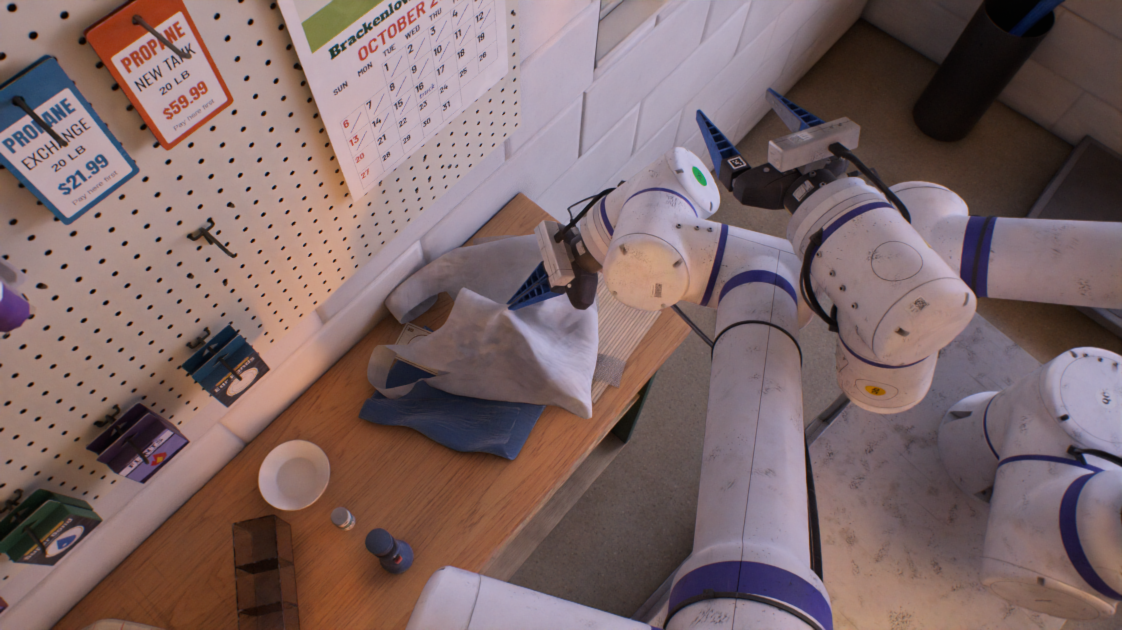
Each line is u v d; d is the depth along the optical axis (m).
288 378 1.217
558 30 1.187
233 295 0.926
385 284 1.272
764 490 0.597
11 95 0.546
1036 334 2.342
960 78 2.403
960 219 0.845
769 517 0.576
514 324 1.202
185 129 0.688
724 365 0.748
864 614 1.223
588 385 1.220
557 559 2.046
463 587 0.477
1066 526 0.968
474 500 1.215
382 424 1.240
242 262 0.900
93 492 0.956
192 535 1.184
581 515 2.094
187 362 0.894
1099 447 1.050
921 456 1.330
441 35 0.900
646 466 2.153
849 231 0.736
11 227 0.634
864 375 0.807
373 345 1.319
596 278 1.118
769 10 1.946
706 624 0.498
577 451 1.250
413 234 1.239
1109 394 1.081
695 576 0.538
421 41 0.878
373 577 1.165
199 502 1.205
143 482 0.938
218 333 0.904
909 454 1.331
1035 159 2.609
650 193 0.957
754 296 0.822
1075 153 2.425
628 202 0.971
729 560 0.532
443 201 1.247
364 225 1.056
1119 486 0.953
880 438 1.342
